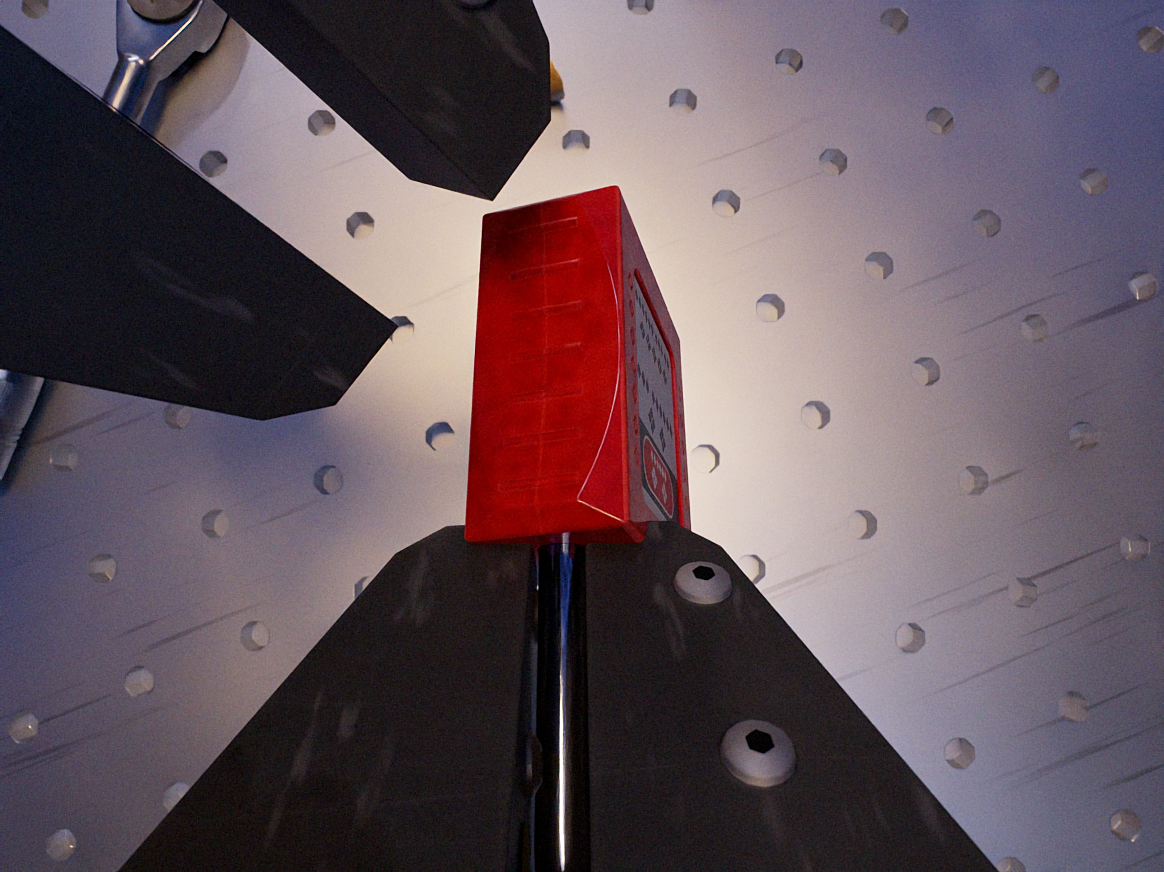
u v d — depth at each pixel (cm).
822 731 6.7
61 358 6.6
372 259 35.3
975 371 34.6
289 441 34.6
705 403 34.6
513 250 10.1
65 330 6.6
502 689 7.1
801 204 35.3
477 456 9.1
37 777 33.4
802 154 35.5
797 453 34.3
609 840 5.9
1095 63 35.8
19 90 5.9
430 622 7.9
